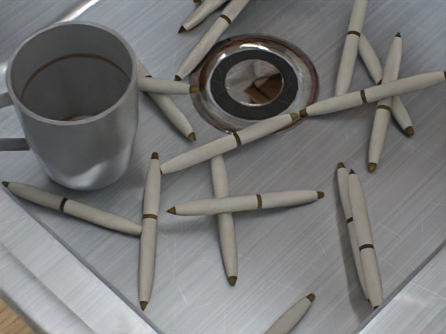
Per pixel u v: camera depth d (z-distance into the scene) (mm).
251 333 693
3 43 800
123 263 721
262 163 761
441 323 505
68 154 698
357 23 802
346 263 719
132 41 820
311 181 753
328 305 703
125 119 695
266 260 720
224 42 816
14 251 529
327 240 728
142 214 740
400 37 788
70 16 832
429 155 763
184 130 767
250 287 710
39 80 735
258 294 707
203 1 833
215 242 728
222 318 699
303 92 791
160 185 734
